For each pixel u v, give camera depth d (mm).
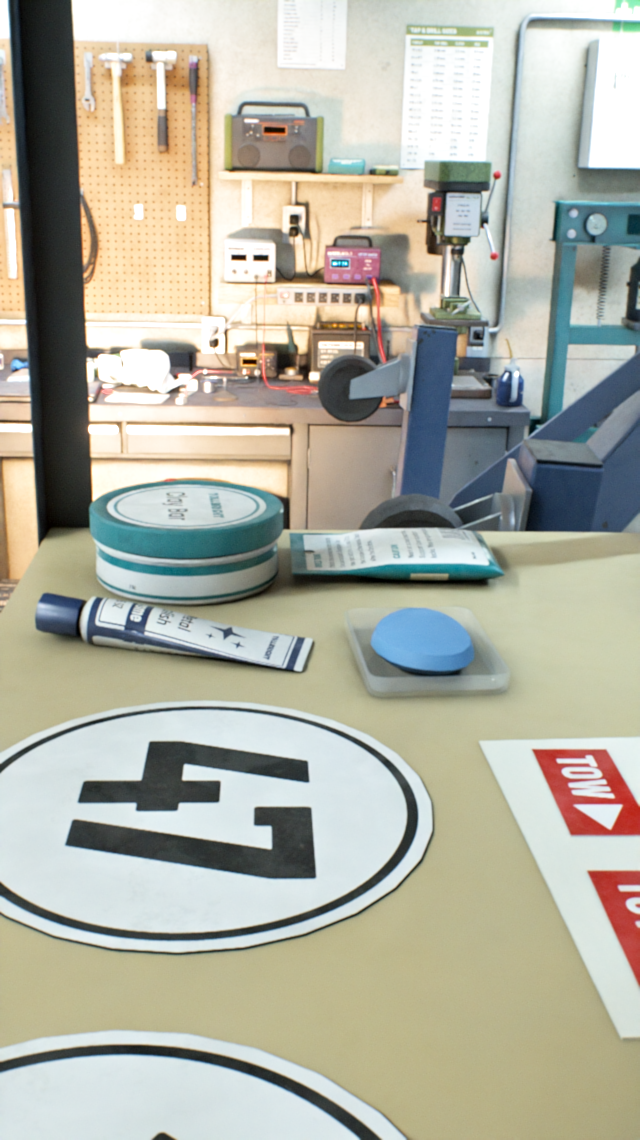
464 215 3584
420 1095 350
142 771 527
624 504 1399
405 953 412
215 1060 359
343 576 783
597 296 4123
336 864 461
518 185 3994
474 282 4090
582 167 3984
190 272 4015
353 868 458
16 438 3523
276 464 4264
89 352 4091
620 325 3820
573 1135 337
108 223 3953
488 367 4167
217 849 469
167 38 3804
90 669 632
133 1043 365
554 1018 382
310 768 533
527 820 495
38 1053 360
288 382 3891
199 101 3845
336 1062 361
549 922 431
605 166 3860
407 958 409
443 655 618
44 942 413
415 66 3860
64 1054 360
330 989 393
